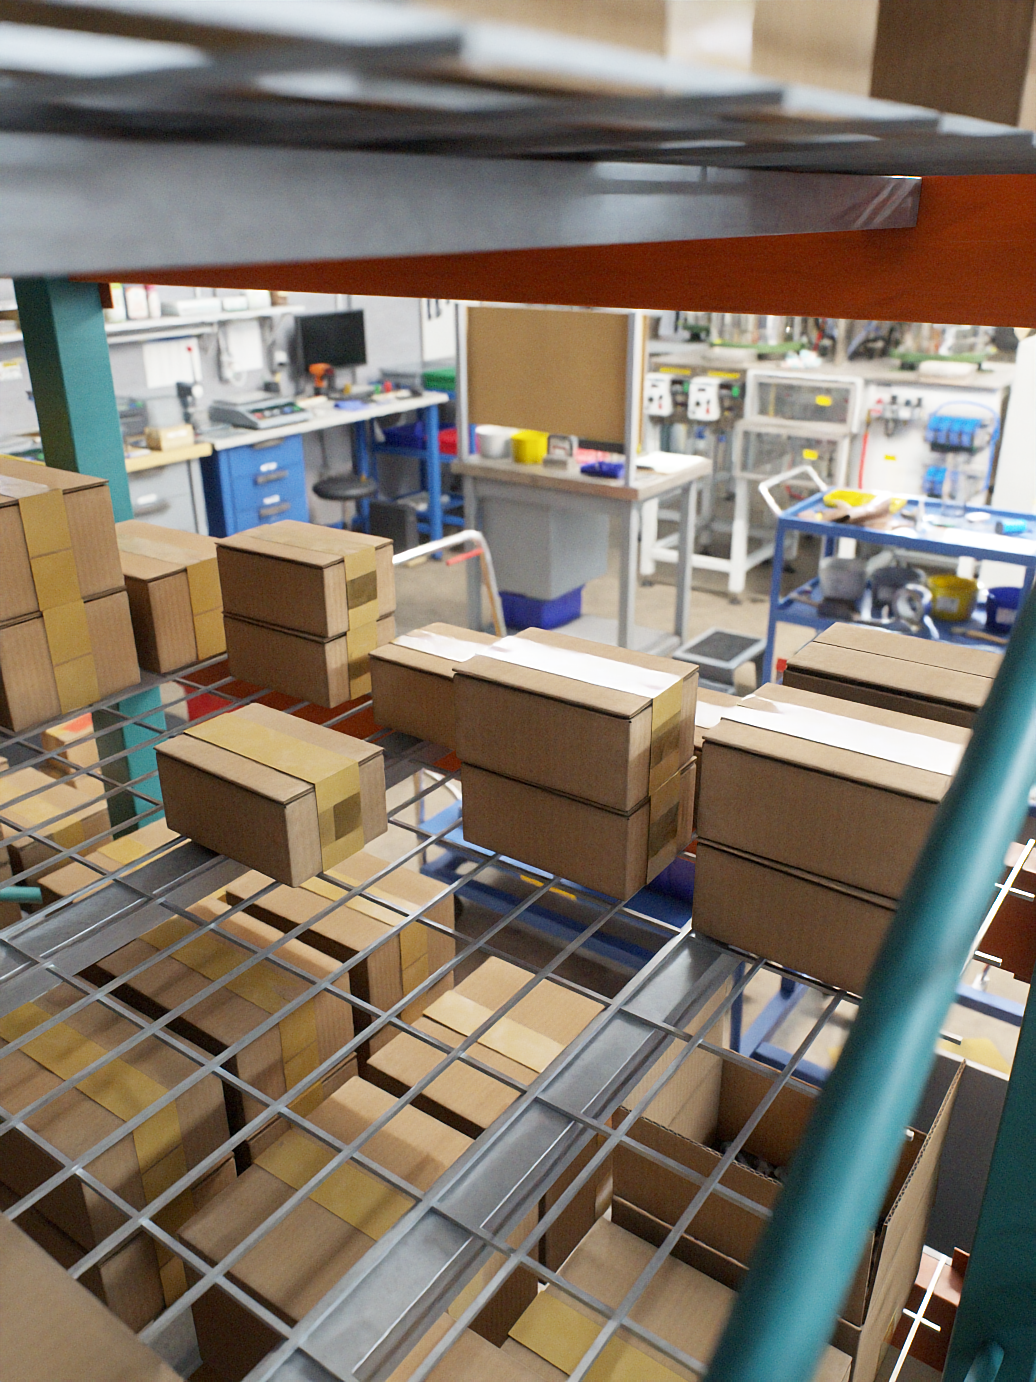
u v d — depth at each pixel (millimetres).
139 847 1561
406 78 239
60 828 1698
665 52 289
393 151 364
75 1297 420
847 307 836
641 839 853
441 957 1364
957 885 278
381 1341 538
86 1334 406
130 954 1234
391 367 6181
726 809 767
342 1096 1121
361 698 1312
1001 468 4500
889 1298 971
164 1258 1074
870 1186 245
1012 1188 976
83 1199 981
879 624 3611
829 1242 239
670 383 5163
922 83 506
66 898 870
